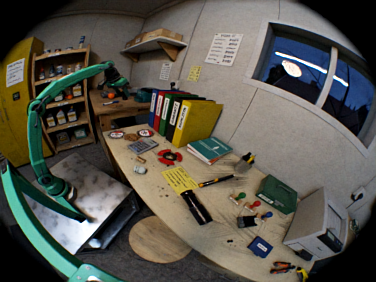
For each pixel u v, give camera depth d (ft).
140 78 4.347
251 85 1.739
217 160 2.176
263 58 1.463
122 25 2.416
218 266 0.983
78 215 0.894
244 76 1.745
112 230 1.868
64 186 1.212
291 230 0.842
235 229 1.035
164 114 2.212
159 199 1.294
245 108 2.018
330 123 0.932
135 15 2.127
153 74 3.627
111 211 1.424
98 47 2.795
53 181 1.011
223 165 2.081
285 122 1.559
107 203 1.524
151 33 1.873
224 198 1.458
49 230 0.576
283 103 1.472
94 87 4.184
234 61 1.727
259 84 1.625
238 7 0.728
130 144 2.016
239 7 0.716
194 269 1.451
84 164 2.045
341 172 0.824
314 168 1.288
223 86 2.151
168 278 1.082
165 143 2.324
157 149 2.118
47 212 0.834
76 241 0.706
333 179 0.958
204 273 1.309
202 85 2.492
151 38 1.963
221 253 0.736
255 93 1.762
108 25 2.049
